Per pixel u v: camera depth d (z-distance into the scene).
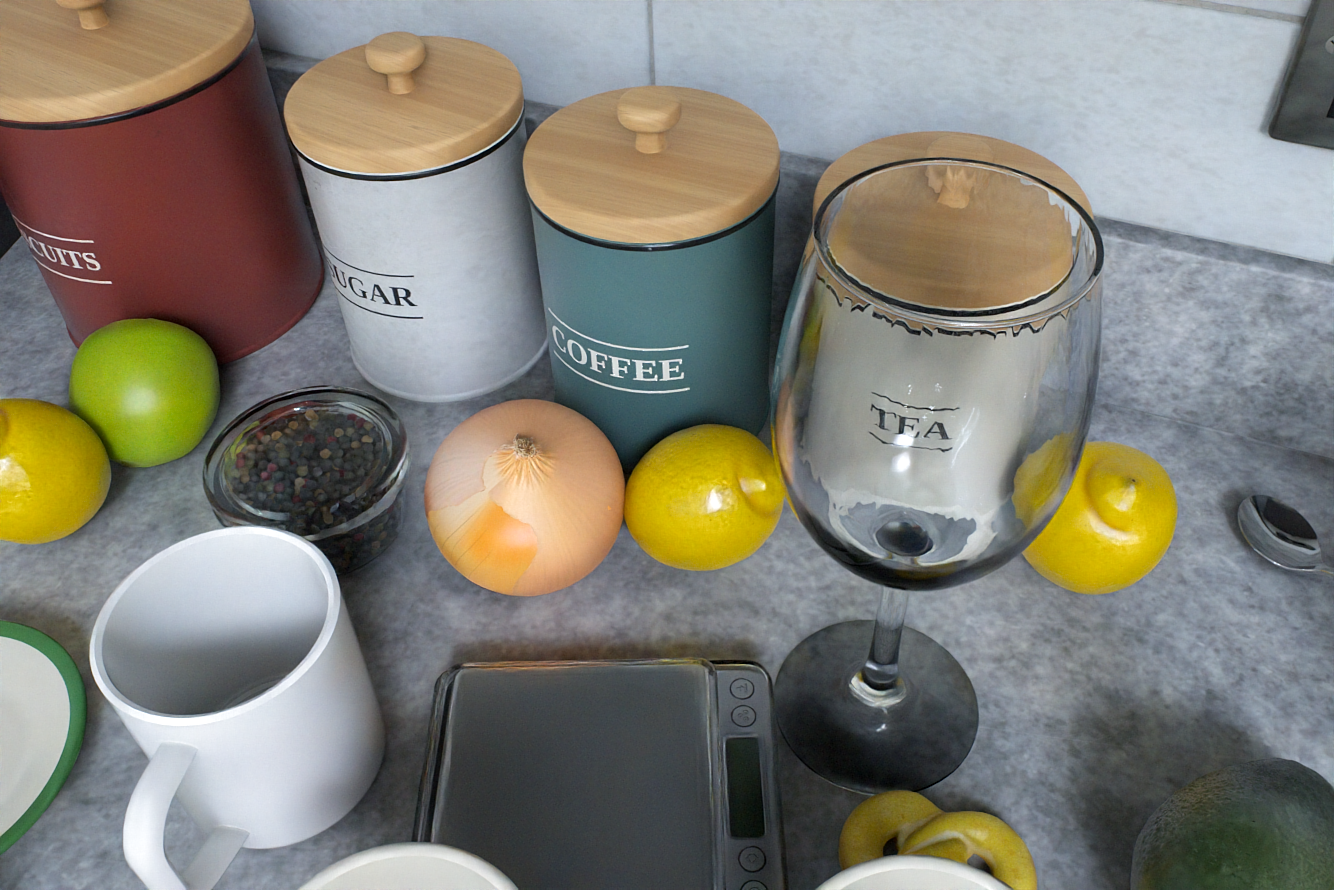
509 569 0.474
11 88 0.515
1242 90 0.472
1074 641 0.489
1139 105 0.493
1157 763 0.449
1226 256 0.514
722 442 0.485
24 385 0.621
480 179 0.524
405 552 0.533
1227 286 0.519
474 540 0.472
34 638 0.485
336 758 0.415
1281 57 0.458
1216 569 0.513
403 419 0.594
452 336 0.571
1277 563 0.508
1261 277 0.509
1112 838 0.429
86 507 0.521
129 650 0.411
